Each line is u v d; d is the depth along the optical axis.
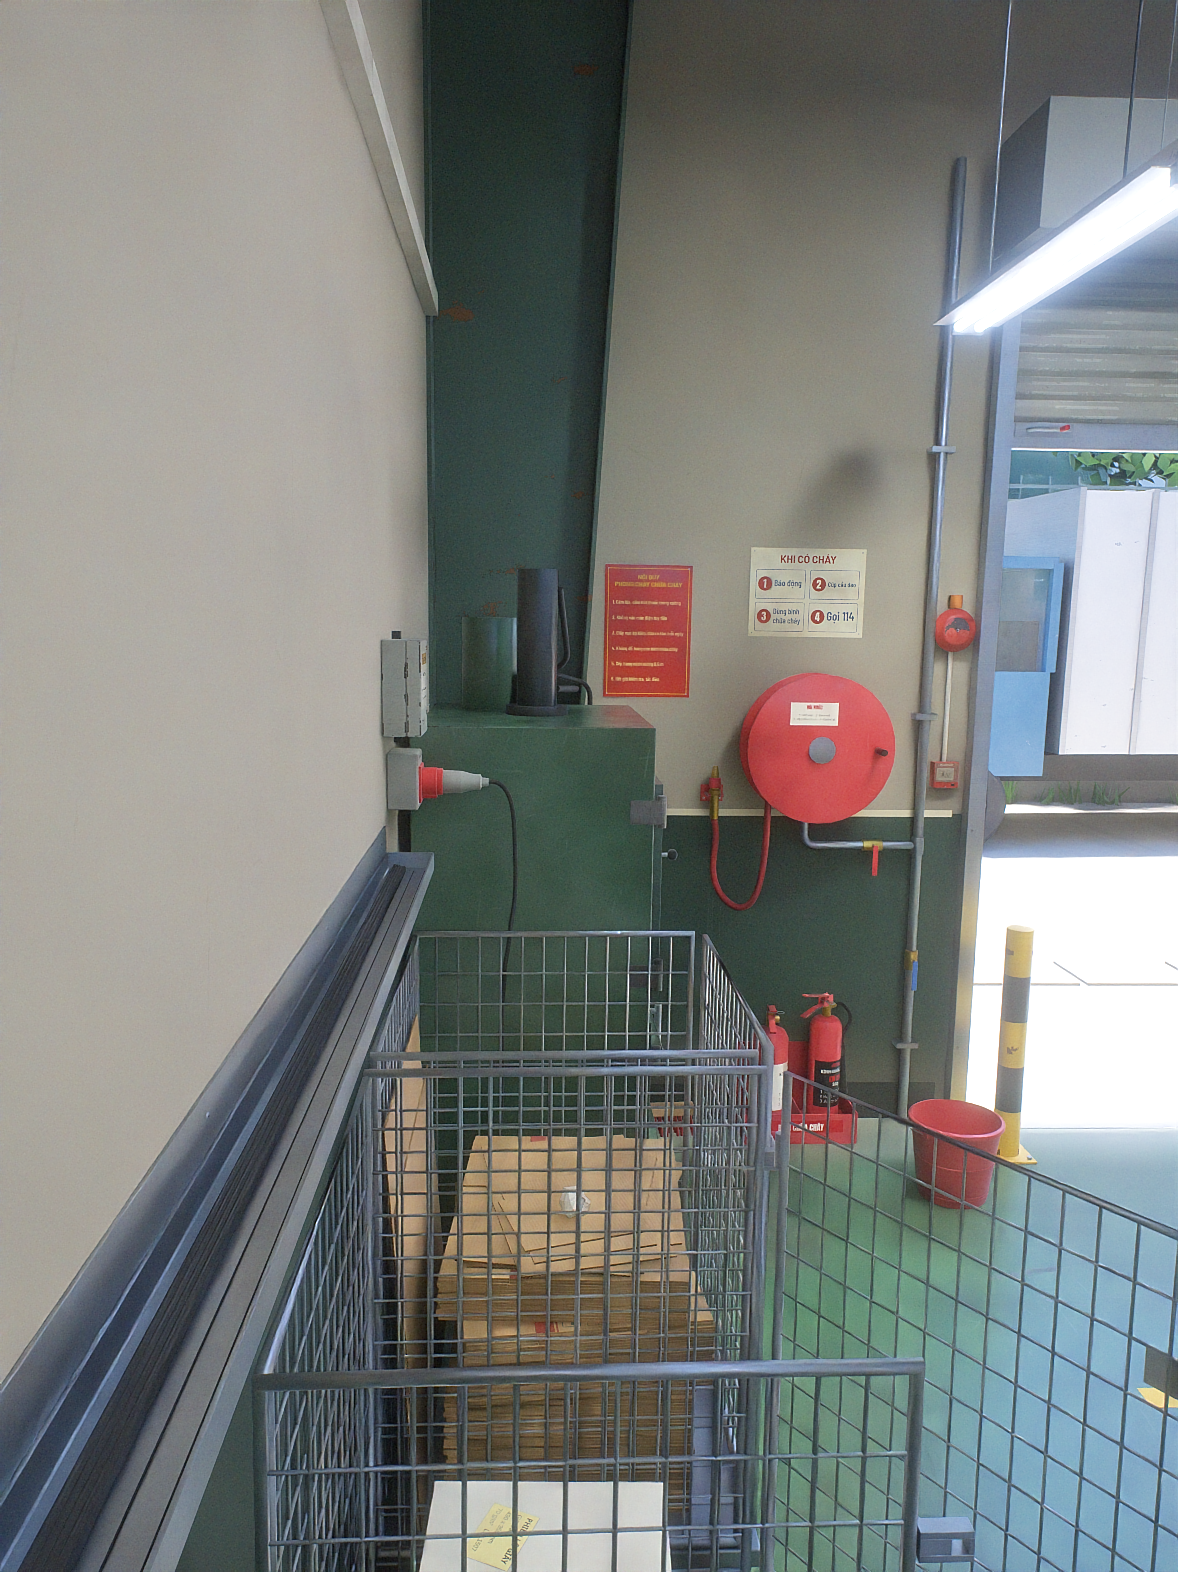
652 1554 1.697
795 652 4.122
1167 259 3.949
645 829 2.932
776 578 4.074
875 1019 4.355
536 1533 1.191
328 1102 1.373
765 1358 2.976
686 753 4.154
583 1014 2.998
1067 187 3.591
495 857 2.919
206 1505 1.202
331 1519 1.585
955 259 3.900
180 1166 1.077
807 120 3.853
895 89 3.855
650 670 4.096
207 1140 1.167
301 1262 1.349
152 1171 0.997
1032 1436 2.719
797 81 3.833
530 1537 1.724
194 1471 0.749
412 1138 2.401
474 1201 2.458
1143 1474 2.612
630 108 3.813
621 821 2.925
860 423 4.013
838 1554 2.368
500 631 3.347
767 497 4.032
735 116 3.837
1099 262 2.893
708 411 3.975
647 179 3.849
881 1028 4.362
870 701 3.934
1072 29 3.862
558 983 2.981
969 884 4.212
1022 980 3.999
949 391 3.967
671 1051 2.016
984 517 4.049
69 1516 0.729
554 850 2.926
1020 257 3.009
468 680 3.386
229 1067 1.250
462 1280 2.059
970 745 4.155
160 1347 0.893
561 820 2.915
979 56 3.856
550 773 2.895
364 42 1.992
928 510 4.074
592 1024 3.003
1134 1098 4.653
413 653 2.548
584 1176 2.539
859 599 4.103
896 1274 3.367
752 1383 2.033
